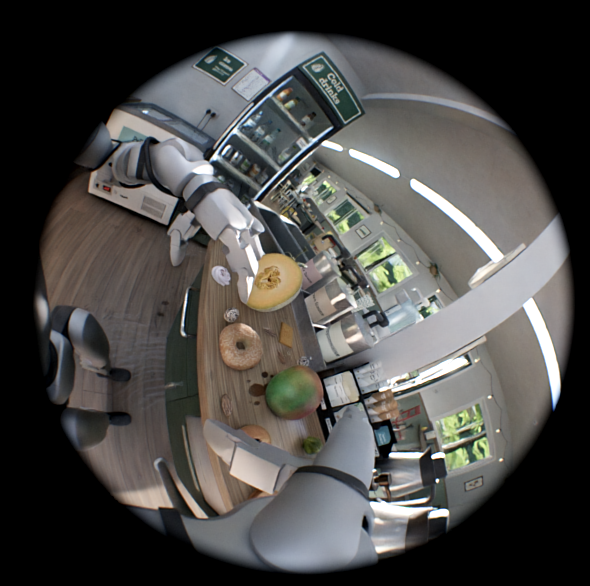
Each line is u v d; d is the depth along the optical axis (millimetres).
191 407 269
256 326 336
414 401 2365
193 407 260
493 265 273
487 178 541
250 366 251
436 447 1757
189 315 402
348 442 81
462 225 1154
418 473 181
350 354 382
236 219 143
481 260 1194
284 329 397
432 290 2667
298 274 339
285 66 509
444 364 328
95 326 198
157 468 362
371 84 637
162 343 773
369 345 352
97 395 331
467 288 1816
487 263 1106
